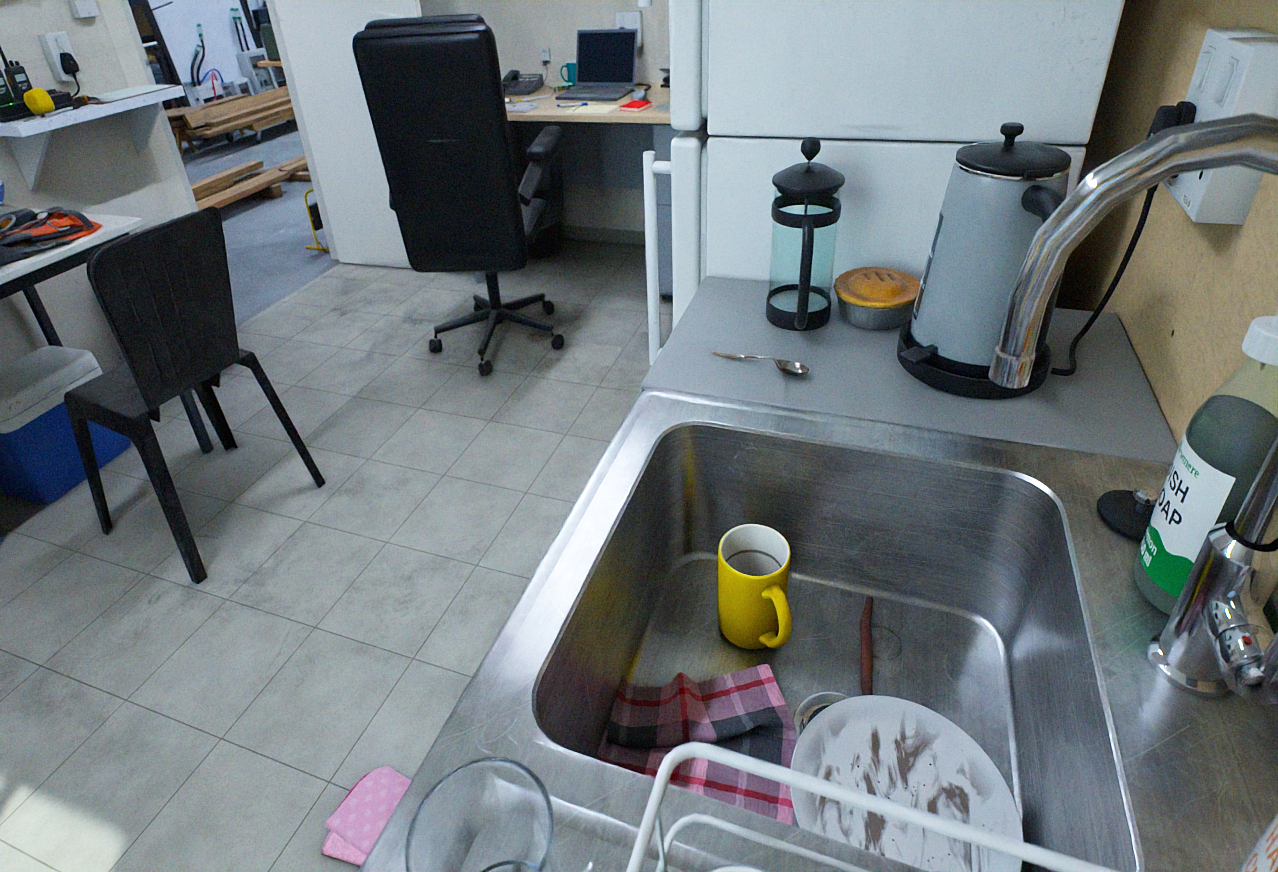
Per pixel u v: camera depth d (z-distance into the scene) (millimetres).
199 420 2556
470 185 2538
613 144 3717
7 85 2377
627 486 737
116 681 1803
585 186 3993
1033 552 717
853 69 978
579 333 3197
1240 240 670
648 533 793
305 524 2251
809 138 902
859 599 827
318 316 3519
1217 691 502
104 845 1469
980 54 919
